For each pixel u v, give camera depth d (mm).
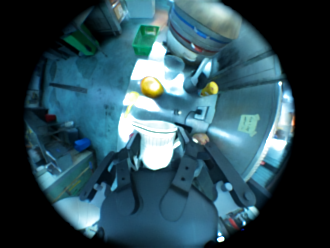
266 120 122
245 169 155
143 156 99
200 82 342
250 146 168
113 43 832
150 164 95
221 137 340
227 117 328
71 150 933
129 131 444
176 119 445
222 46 206
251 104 191
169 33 274
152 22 752
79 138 1228
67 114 1065
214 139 390
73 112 1076
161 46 464
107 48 847
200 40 208
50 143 671
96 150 1324
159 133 81
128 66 996
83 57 811
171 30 241
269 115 111
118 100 1125
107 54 885
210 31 142
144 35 839
